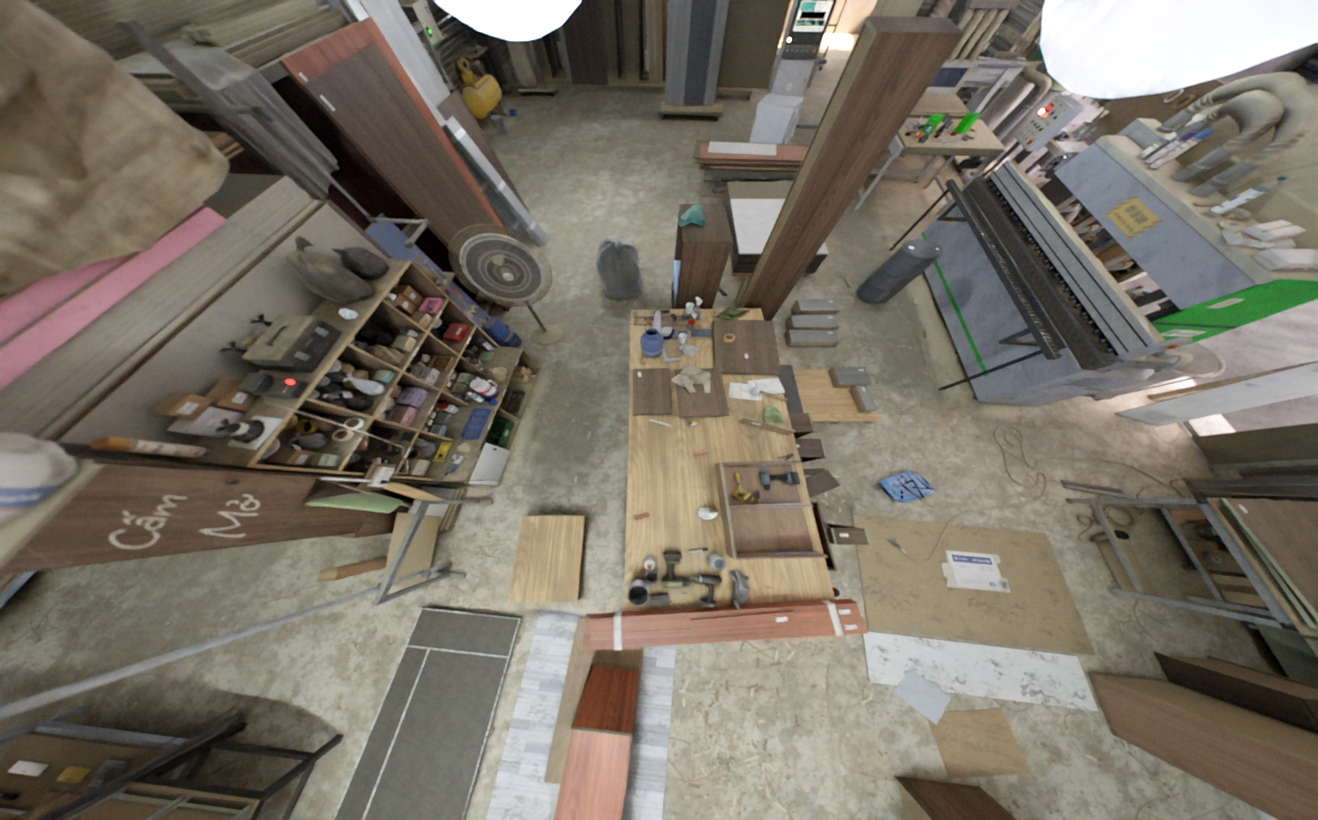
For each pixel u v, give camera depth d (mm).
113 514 877
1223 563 2223
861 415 2811
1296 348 3263
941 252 2957
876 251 4070
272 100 1546
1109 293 2135
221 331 1289
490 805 1757
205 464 1295
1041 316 2505
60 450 861
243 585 2290
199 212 1182
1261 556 1708
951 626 2134
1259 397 2352
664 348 2431
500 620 2147
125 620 2191
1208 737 1573
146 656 2093
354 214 2273
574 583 2155
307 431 1608
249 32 1518
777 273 2616
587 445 2798
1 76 760
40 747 1747
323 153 1754
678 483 1926
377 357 1705
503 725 1918
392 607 2217
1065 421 2878
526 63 6121
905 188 4786
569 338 3399
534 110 6260
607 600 2228
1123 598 2212
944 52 1305
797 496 1866
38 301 914
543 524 2342
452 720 1905
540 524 2343
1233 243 1712
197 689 2010
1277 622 1639
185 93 1317
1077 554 2348
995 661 2042
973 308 3092
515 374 3006
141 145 1001
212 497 1070
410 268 1816
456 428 2390
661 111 5854
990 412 2928
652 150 5425
